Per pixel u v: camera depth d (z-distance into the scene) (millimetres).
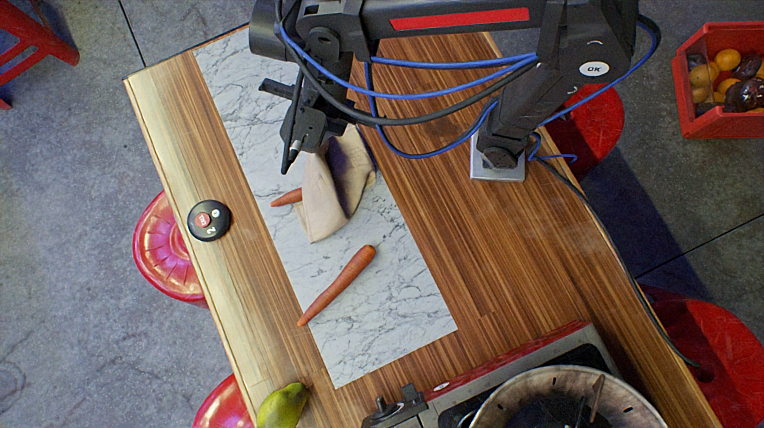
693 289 1428
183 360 1447
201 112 817
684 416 682
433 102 802
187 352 1451
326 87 541
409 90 809
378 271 744
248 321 737
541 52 373
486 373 623
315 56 479
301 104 525
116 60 1679
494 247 745
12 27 1452
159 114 819
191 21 1700
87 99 1651
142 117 820
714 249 1450
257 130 804
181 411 1415
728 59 1490
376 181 776
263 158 793
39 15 1577
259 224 770
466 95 802
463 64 412
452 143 627
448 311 726
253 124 807
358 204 768
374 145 790
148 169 1586
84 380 1447
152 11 1716
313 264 751
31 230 1557
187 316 1475
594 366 600
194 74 833
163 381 1436
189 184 789
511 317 721
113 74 1668
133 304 1490
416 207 764
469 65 410
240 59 834
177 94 826
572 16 335
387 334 723
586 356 621
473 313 725
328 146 730
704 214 1474
